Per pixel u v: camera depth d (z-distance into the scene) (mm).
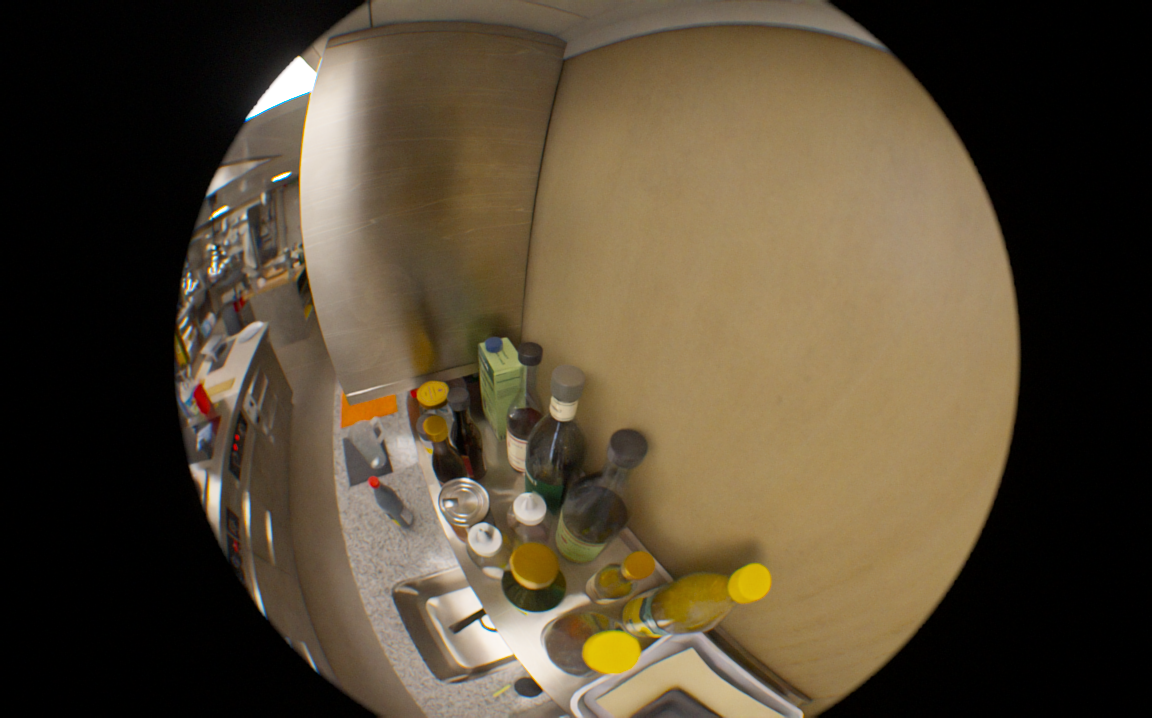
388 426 1048
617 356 368
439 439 328
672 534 350
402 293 400
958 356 72
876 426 135
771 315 200
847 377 155
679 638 277
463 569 337
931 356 93
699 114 188
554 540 421
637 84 223
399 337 437
